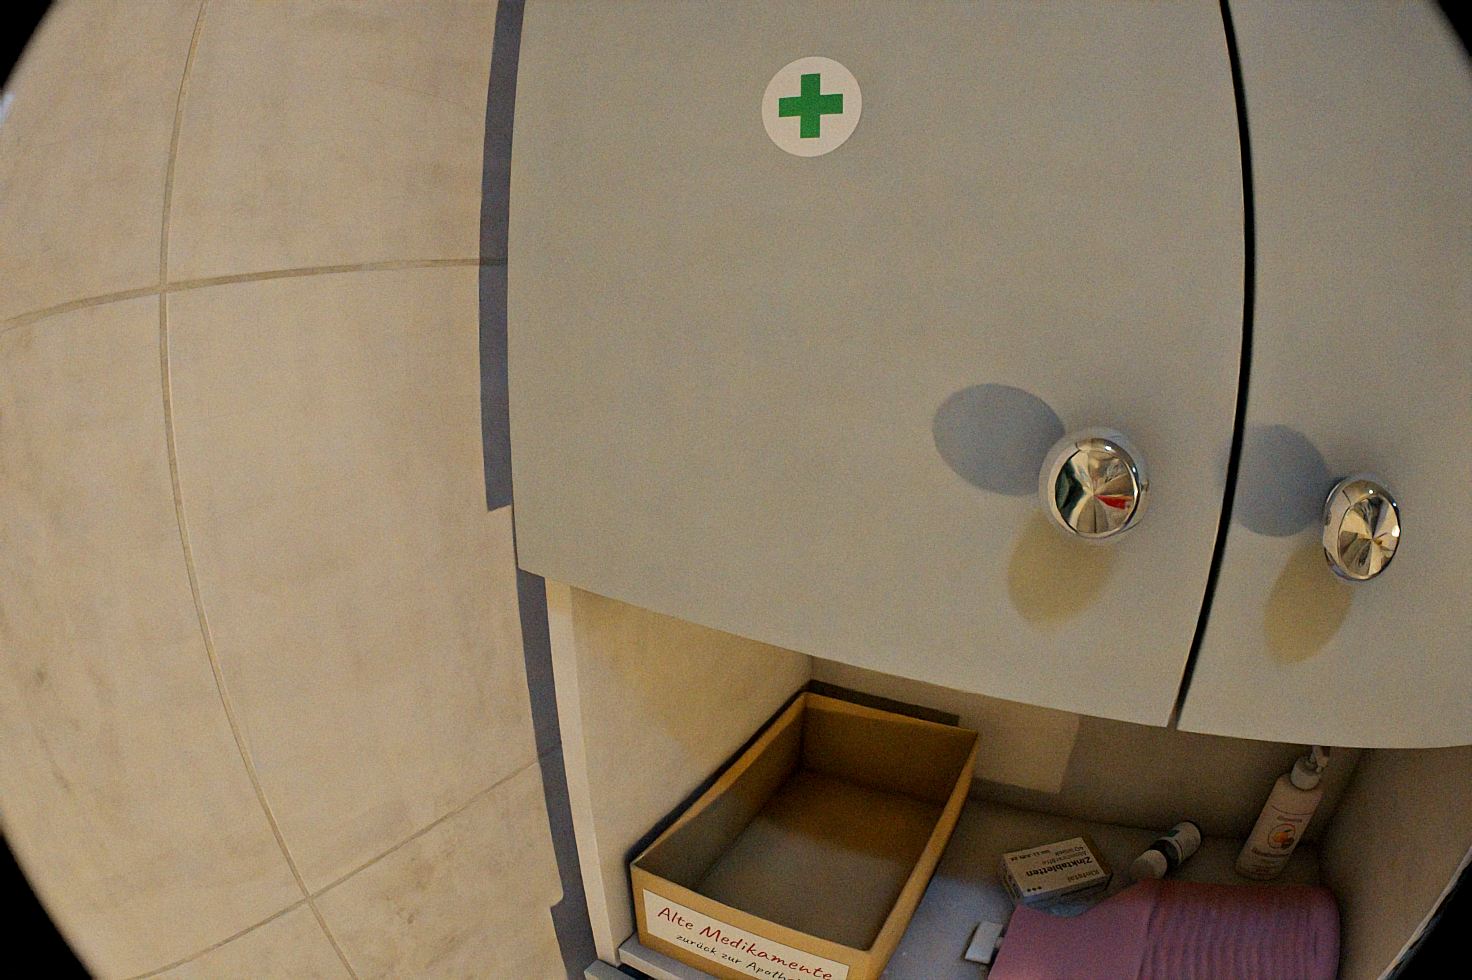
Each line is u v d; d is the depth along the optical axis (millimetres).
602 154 282
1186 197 182
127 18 151
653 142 269
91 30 131
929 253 228
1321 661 179
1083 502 188
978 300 223
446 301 374
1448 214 123
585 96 280
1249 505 189
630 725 427
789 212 248
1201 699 206
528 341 320
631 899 450
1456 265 127
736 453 278
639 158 273
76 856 155
